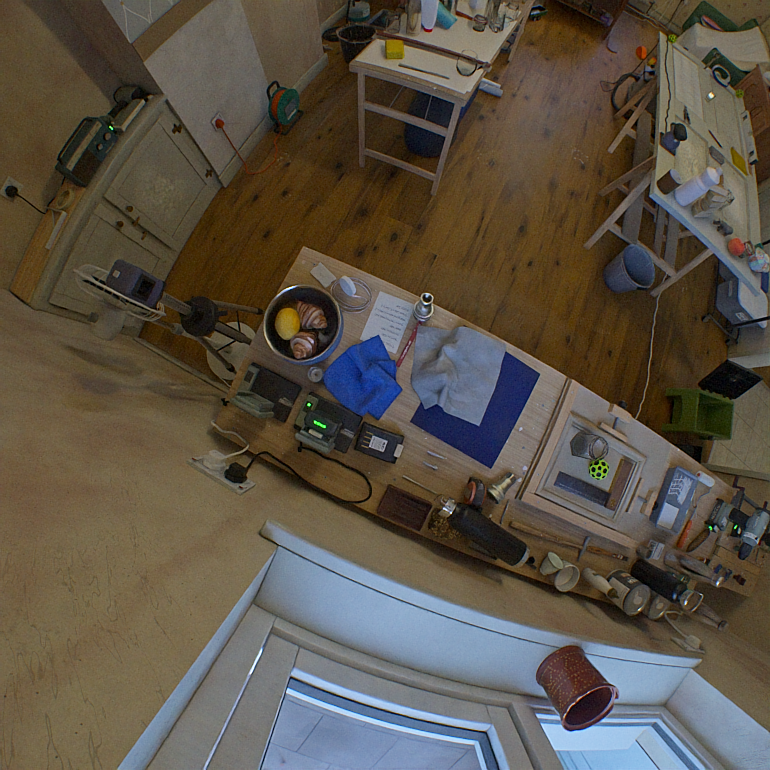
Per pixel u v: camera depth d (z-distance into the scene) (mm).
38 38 462
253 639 434
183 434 781
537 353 1753
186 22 790
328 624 517
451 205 1780
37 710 96
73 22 525
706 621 676
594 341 1759
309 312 791
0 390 385
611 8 1690
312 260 889
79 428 482
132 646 200
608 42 1861
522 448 875
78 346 915
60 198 920
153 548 344
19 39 410
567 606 784
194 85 1088
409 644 517
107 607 221
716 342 1772
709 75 1028
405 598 520
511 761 337
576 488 856
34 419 400
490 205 1783
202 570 362
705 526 870
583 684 406
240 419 872
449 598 533
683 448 1738
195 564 365
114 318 789
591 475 832
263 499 679
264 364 878
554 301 1765
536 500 841
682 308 1776
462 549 864
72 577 221
